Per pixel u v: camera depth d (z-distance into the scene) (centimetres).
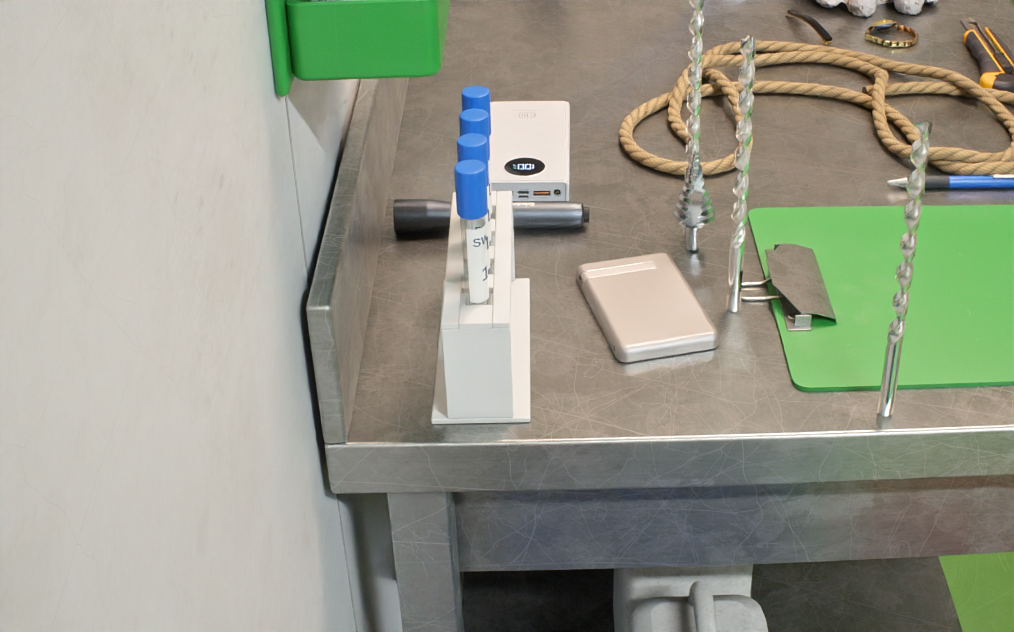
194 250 55.9
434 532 91.9
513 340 92.2
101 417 43.2
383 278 99.8
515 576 167.1
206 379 57.5
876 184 109.9
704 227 104.8
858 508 98.4
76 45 41.2
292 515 76.2
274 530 71.0
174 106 52.9
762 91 124.2
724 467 85.0
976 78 127.1
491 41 136.0
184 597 52.5
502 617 161.4
